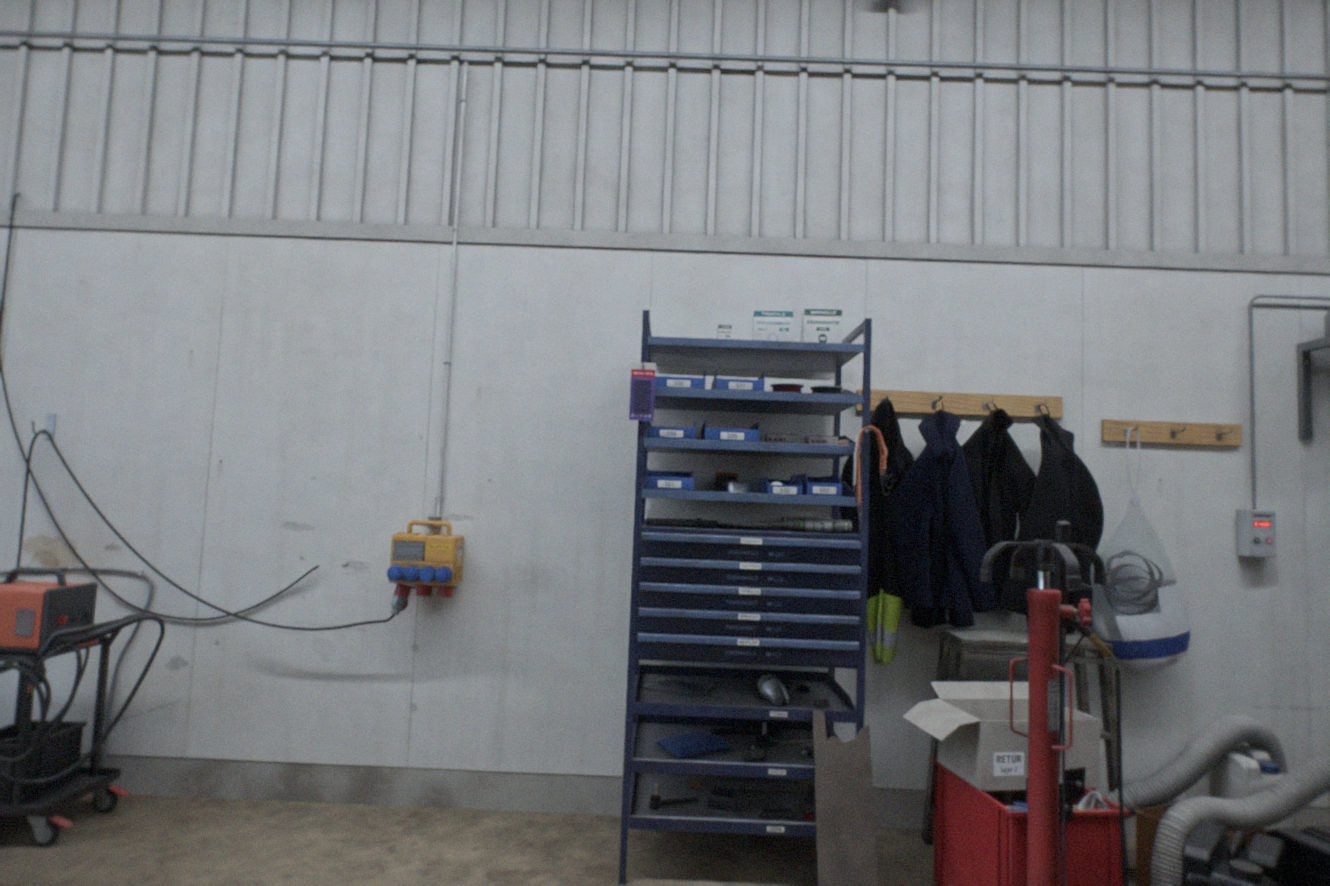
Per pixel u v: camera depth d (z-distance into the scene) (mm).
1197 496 3384
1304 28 3560
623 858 2728
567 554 3386
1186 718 3313
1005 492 3300
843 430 3418
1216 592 3352
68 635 2856
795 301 3463
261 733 3338
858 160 3529
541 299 3473
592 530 3393
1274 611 3344
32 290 3493
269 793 3322
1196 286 3454
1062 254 3458
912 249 3465
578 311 3467
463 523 3399
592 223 3516
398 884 2663
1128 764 3300
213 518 3409
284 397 3448
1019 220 3485
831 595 2754
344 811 3237
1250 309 3408
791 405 3048
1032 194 3510
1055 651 2159
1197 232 3481
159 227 3499
